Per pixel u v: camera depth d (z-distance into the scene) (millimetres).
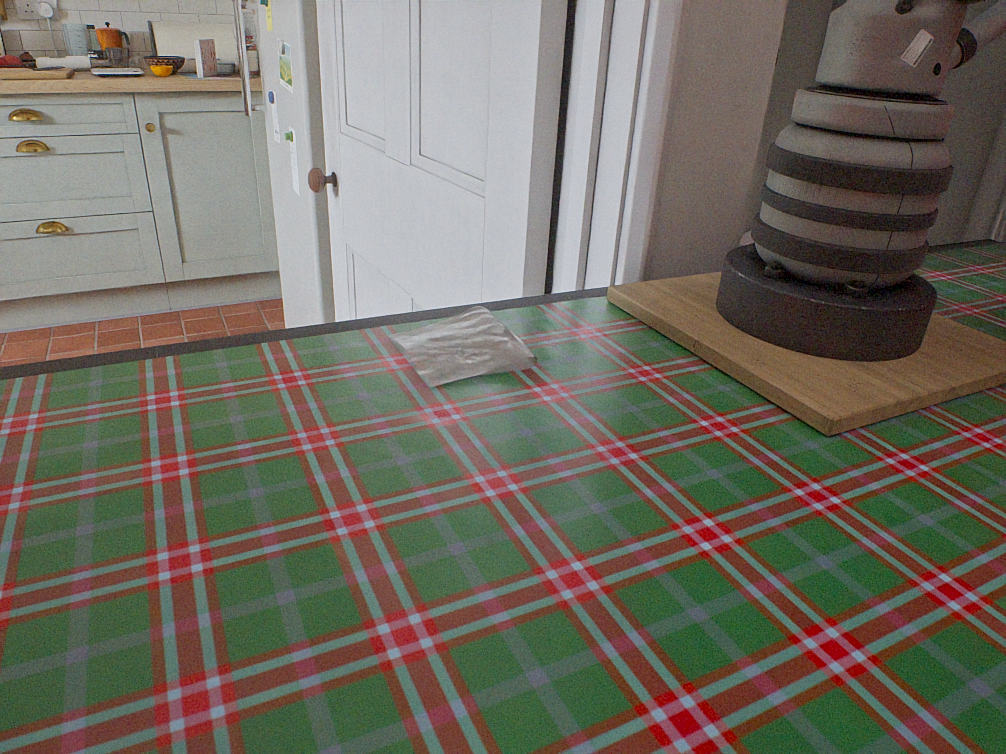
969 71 1492
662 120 674
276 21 1616
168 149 2514
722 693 275
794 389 485
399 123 1089
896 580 338
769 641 300
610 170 723
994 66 1445
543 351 558
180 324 2718
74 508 354
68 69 2398
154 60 2480
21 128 2270
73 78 2304
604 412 475
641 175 698
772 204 551
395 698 266
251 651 281
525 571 332
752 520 376
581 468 413
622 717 263
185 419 438
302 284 1869
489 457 418
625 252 736
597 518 371
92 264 2560
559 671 281
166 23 2680
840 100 491
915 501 399
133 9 2723
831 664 290
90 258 2548
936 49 471
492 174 867
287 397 470
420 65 1009
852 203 503
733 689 277
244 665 275
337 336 564
